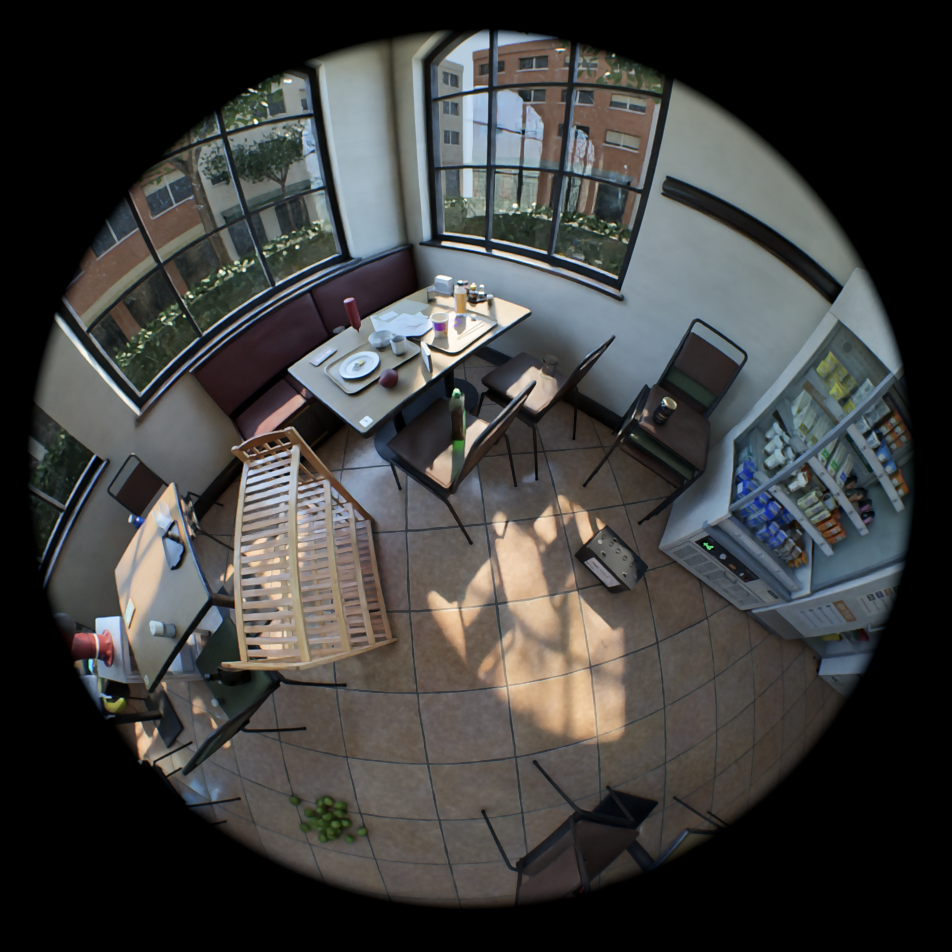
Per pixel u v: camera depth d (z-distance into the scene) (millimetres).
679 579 1293
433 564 1386
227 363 1129
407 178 1156
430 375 1077
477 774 785
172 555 632
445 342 1194
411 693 1034
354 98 444
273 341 1323
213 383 1107
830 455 480
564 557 1403
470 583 1338
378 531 1472
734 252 552
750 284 595
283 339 1374
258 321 1166
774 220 296
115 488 702
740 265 573
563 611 1254
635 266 963
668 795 513
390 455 1700
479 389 2036
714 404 1029
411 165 1048
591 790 665
